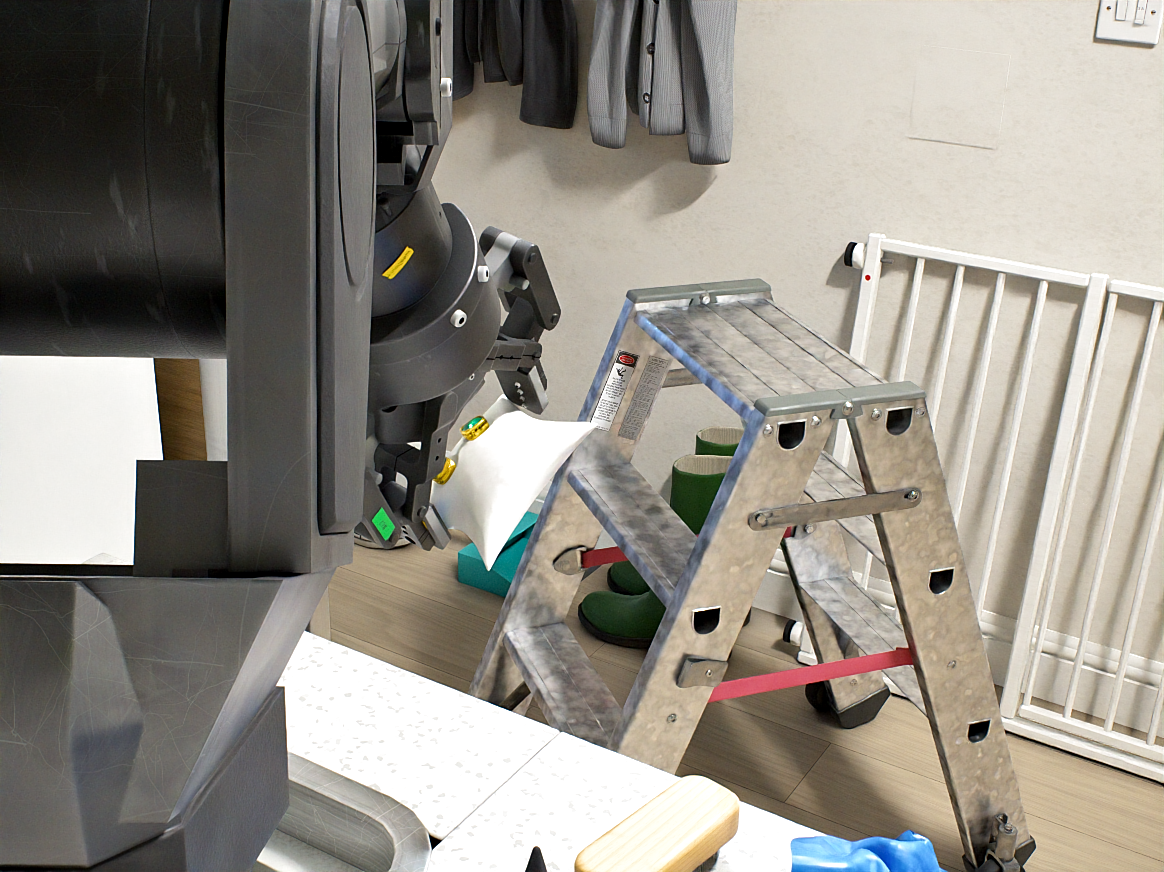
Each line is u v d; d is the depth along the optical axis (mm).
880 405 1646
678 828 685
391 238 511
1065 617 2410
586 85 2552
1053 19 2107
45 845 173
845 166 2349
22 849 173
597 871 657
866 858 651
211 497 189
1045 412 2311
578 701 1918
